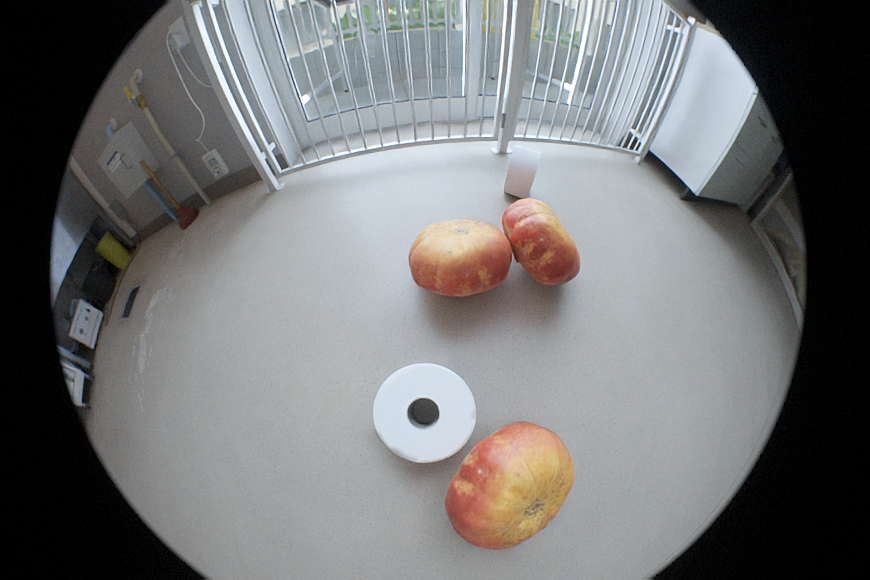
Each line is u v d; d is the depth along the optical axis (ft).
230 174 2.179
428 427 0.789
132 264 1.917
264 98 1.666
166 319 1.287
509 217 1.098
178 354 1.104
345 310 1.315
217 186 2.233
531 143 2.439
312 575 0.370
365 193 1.937
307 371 1.108
